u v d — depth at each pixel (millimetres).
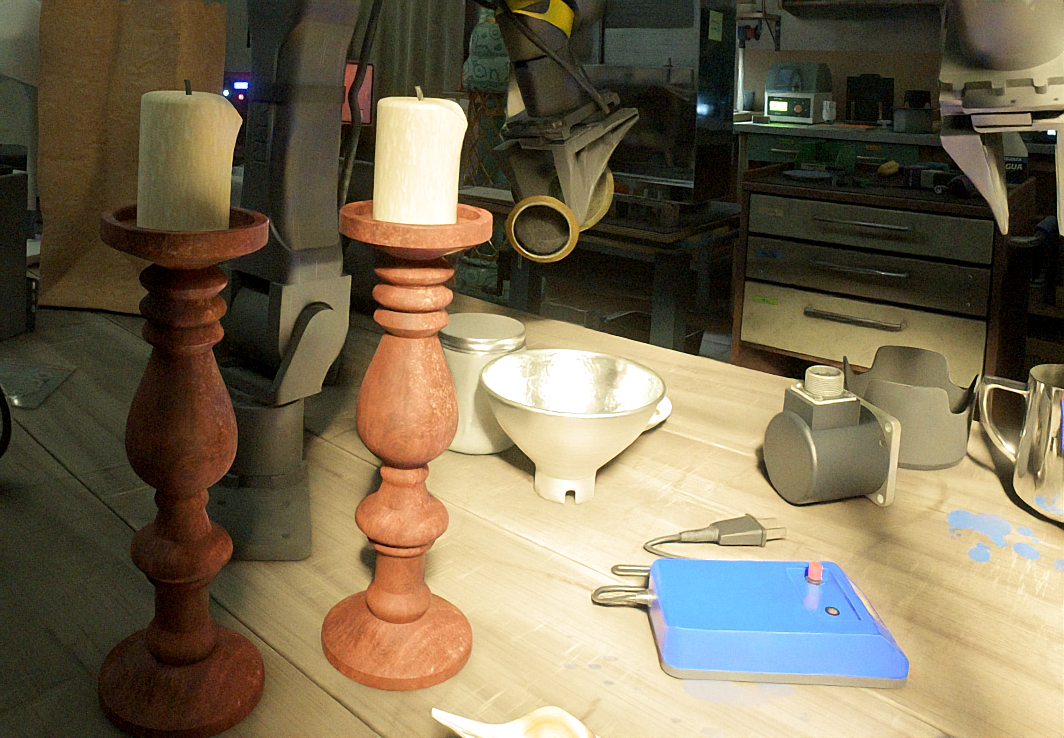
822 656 364
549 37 787
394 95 5578
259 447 536
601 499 557
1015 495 539
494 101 3693
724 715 348
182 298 354
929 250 1618
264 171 570
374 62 5292
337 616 403
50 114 923
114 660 356
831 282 1752
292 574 456
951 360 1563
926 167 1802
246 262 573
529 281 2528
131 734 323
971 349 1540
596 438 518
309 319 552
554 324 966
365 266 954
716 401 734
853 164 2081
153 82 926
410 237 378
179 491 347
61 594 416
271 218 564
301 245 563
